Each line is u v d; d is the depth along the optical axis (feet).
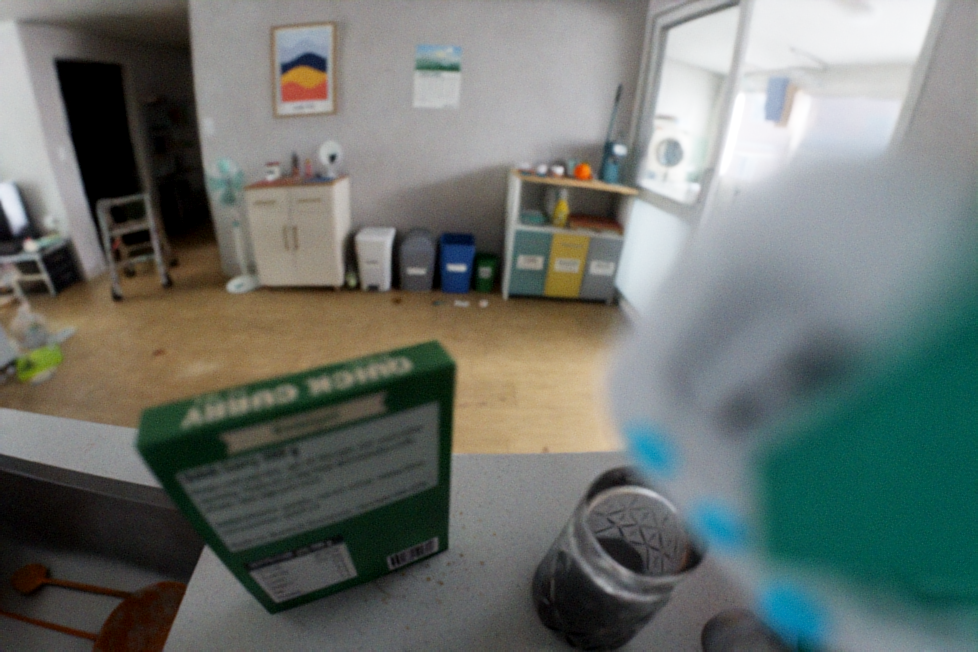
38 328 5.561
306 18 5.931
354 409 0.463
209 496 0.409
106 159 12.656
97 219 13.042
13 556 0.946
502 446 4.845
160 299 7.628
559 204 7.659
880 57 4.953
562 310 8.370
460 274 8.422
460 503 0.922
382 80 6.871
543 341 7.164
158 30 7.756
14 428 0.844
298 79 6.630
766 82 8.389
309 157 7.646
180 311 7.190
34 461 0.768
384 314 7.614
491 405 5.519
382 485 0.567
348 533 0.589
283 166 7.685
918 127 1.932
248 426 0.393
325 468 0.488
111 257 7.055
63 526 0.981
